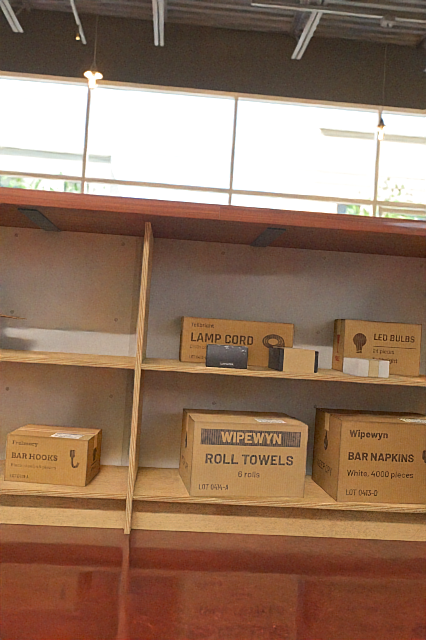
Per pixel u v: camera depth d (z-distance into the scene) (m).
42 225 2.240
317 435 2.313
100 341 2.381
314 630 1.422
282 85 7.095
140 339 1.994
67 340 2.372
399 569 1.834
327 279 2.446
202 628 1.397
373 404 2.453
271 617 1.472
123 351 2.386
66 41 6.928
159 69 6.997
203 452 2.023
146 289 2.020
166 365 2.003
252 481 2.051
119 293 2.388
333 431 2.134
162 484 2.138
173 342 2.400
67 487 2.021
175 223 2.046
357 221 1.957
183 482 2.167
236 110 7.063
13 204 1.890
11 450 2.047
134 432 1.989
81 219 2.090
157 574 1.681
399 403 2.461
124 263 2.391
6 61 6.878
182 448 2.247
